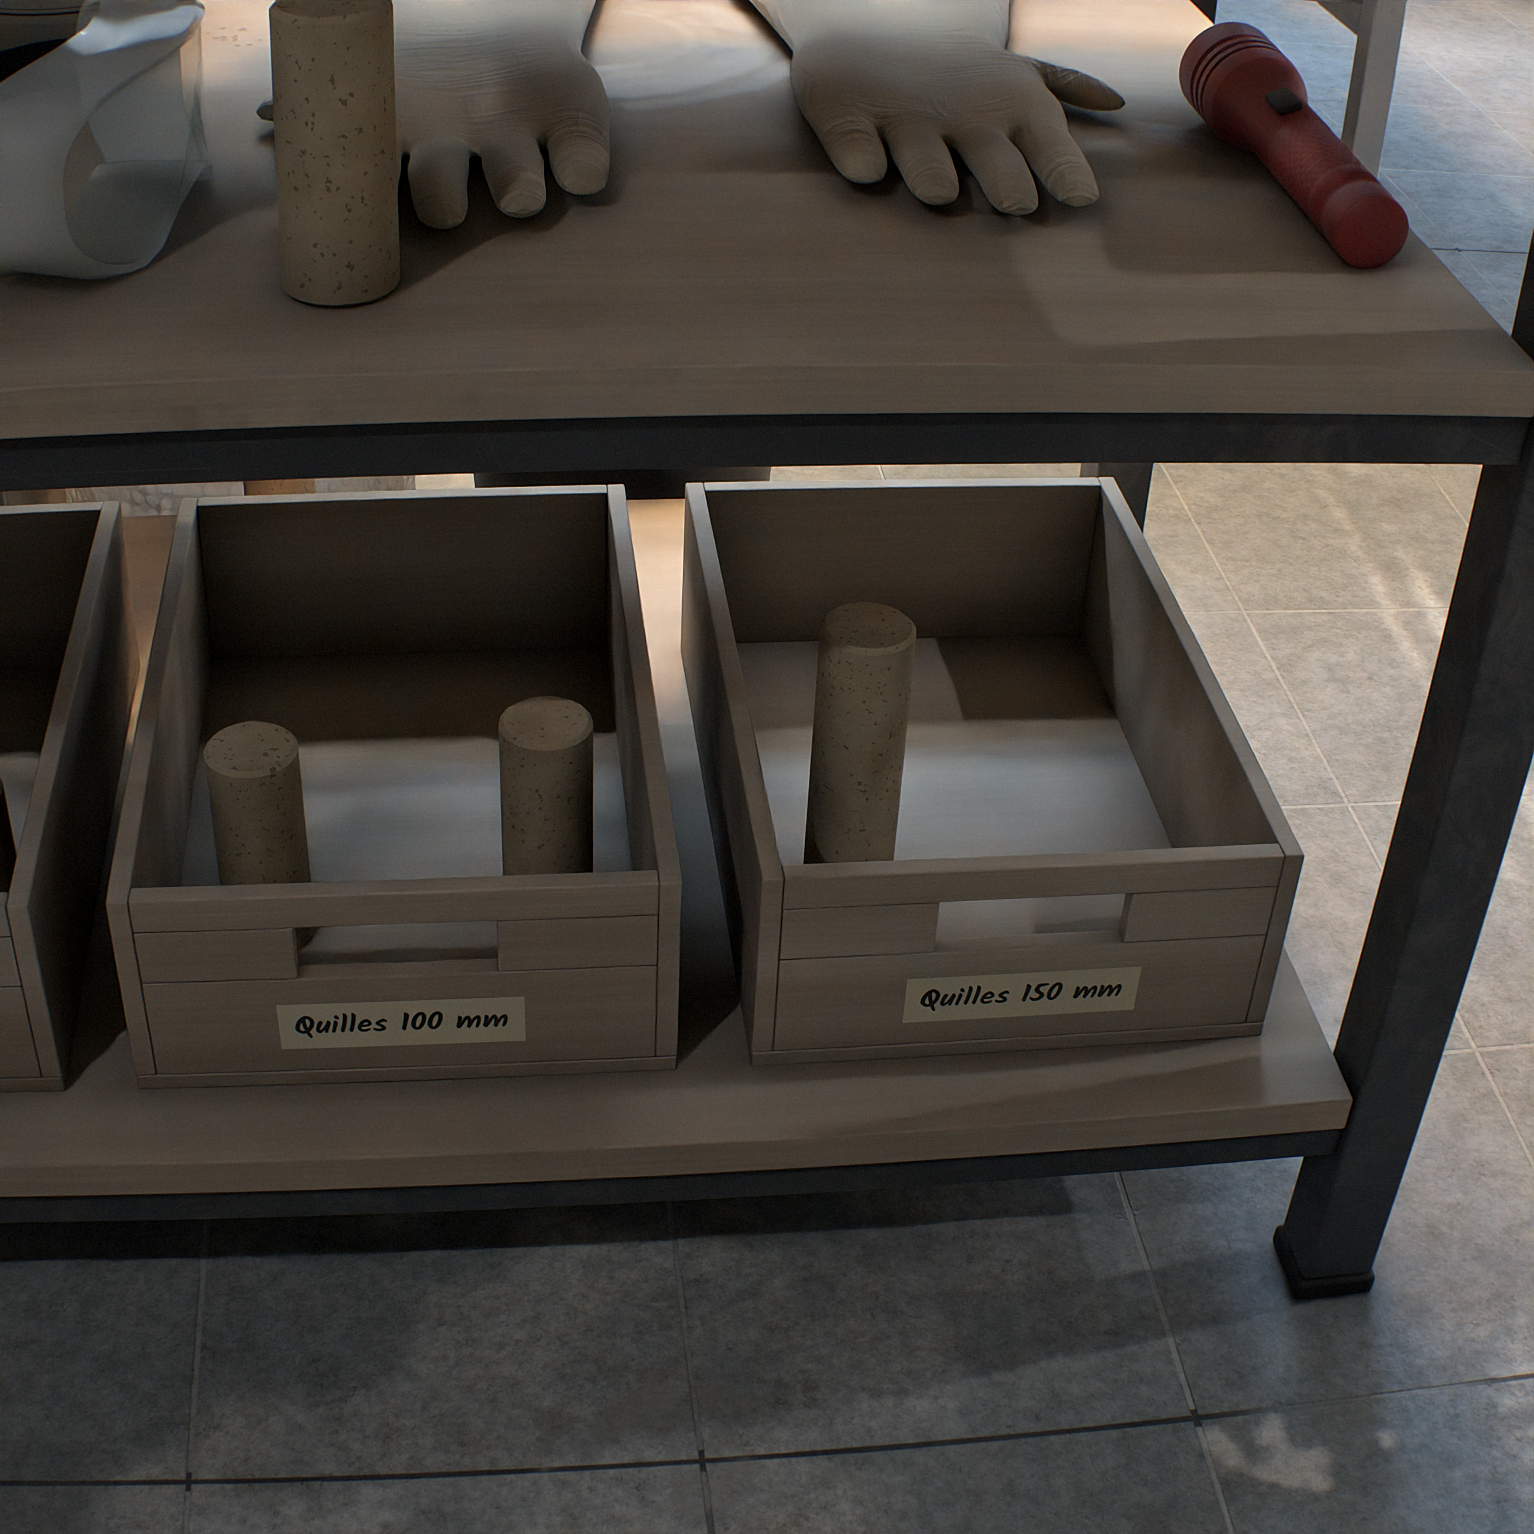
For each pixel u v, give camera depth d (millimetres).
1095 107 895
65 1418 911
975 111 863
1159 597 1057
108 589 1052
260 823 913
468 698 1125
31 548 1092
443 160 782
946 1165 924
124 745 1090
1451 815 838
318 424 687
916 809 1065
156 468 695
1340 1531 892
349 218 699
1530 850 1288
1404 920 873
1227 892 903
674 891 868
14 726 1089
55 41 814
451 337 702
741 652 1170
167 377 674
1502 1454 925
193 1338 954
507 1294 987
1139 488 1309
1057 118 855
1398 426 740
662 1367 957
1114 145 880
